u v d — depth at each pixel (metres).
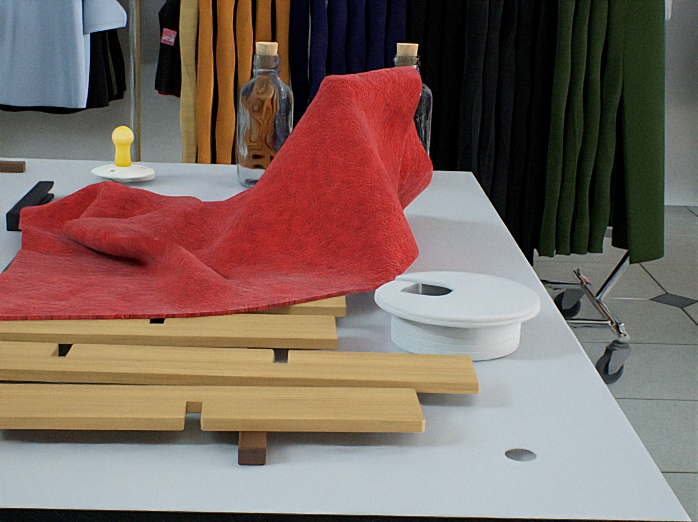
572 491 0.441
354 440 0.477
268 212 0.679
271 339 0.553
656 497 0.439
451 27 2.822
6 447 0.460
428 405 0.514
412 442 0.478
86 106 4.510
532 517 0.423
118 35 4.739
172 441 0.470
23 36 4.359
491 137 2.820
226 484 0.437
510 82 2.810
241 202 0.753
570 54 2.780
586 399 0.527
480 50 2.773
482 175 2.846
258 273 0.657
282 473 0.447
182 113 2.809
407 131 0.742
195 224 0.725
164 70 4.485
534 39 2.876
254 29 2.943
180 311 0.576
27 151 4.842
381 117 0.722
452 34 2.829
